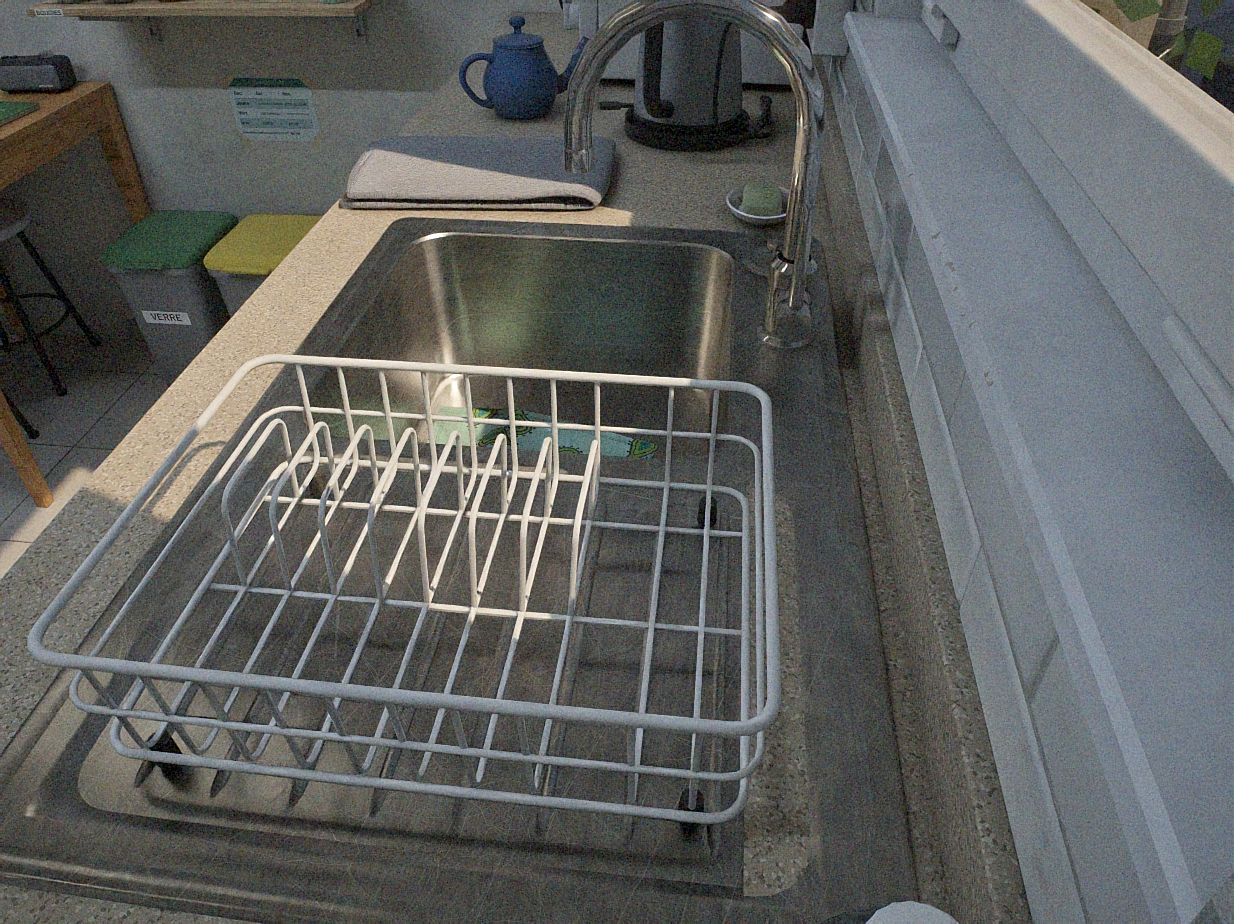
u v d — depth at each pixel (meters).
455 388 1.093
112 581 0.594
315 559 0.616
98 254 2.413
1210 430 0.313
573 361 1.094
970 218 0.516
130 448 0.708
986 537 0.456
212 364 0.805
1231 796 0.229
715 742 0.498
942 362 0.566
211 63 2.051
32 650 0.412
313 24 1.971
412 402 1.014
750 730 0.379
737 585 0.595
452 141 1.197
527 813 0.468
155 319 2.154
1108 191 0.383
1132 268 0.415
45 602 0.579
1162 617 0.278
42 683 0.527
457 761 0.492
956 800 0.425
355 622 0.571
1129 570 0.294
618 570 0.607
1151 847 0.225
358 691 0.394
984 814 0.397
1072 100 0.428
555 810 0.469
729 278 0.966
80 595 0.584
